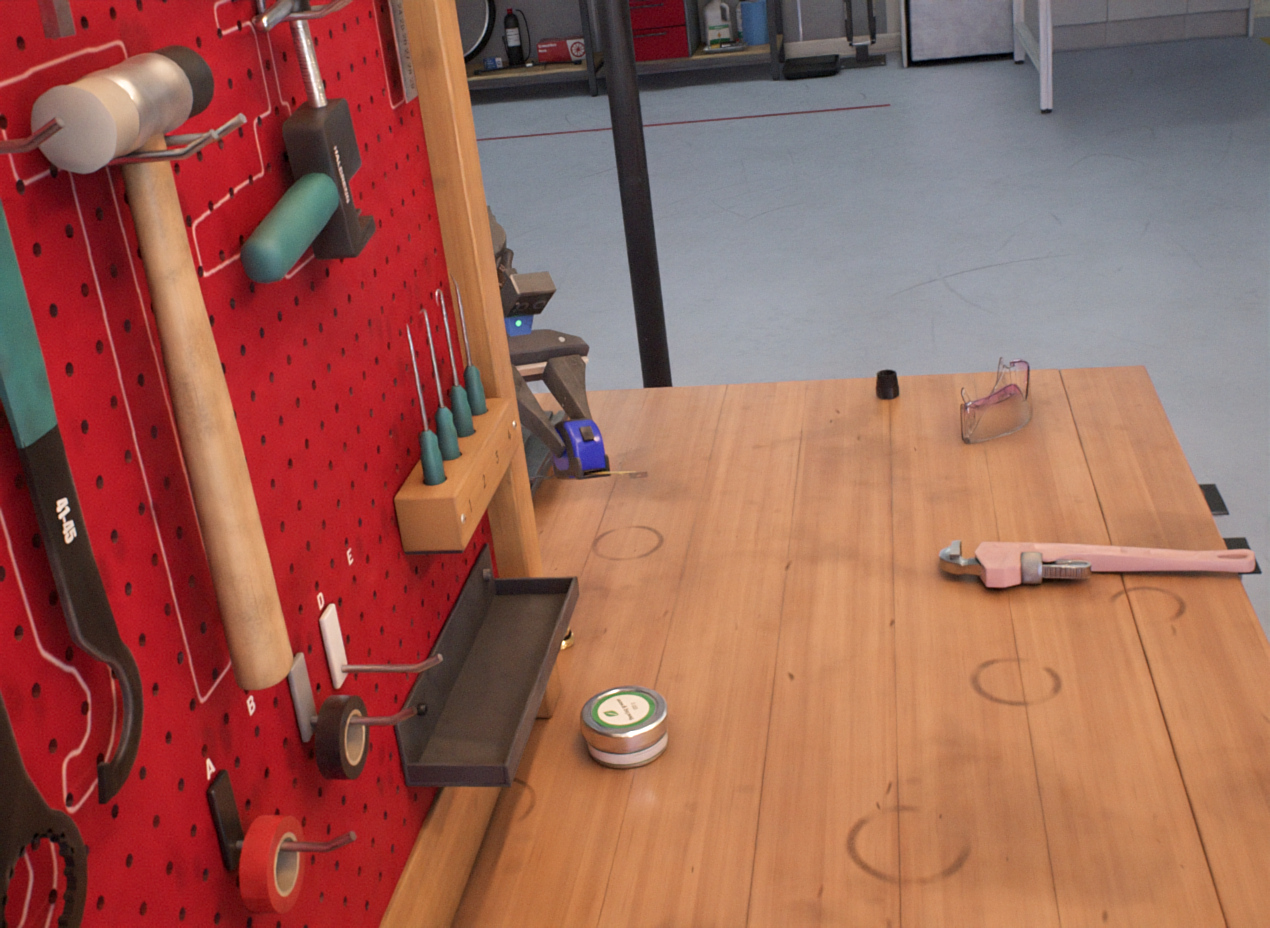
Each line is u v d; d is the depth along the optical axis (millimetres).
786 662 1272
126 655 599
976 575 1368
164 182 611
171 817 659
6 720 518
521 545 1177
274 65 811
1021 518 1458
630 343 4602
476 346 1118
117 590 624
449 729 1003
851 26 8466
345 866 850
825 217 5640
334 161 799
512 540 1176
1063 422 1652
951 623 1297
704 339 4554
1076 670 1209
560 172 6874
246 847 695
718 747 1171
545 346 1404
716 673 1269
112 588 620
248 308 763
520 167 7072
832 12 8722
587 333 4738
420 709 972
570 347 1419
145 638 645
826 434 1700
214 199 731
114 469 627
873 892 999
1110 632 1254
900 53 8630
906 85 7755
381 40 983
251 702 742
